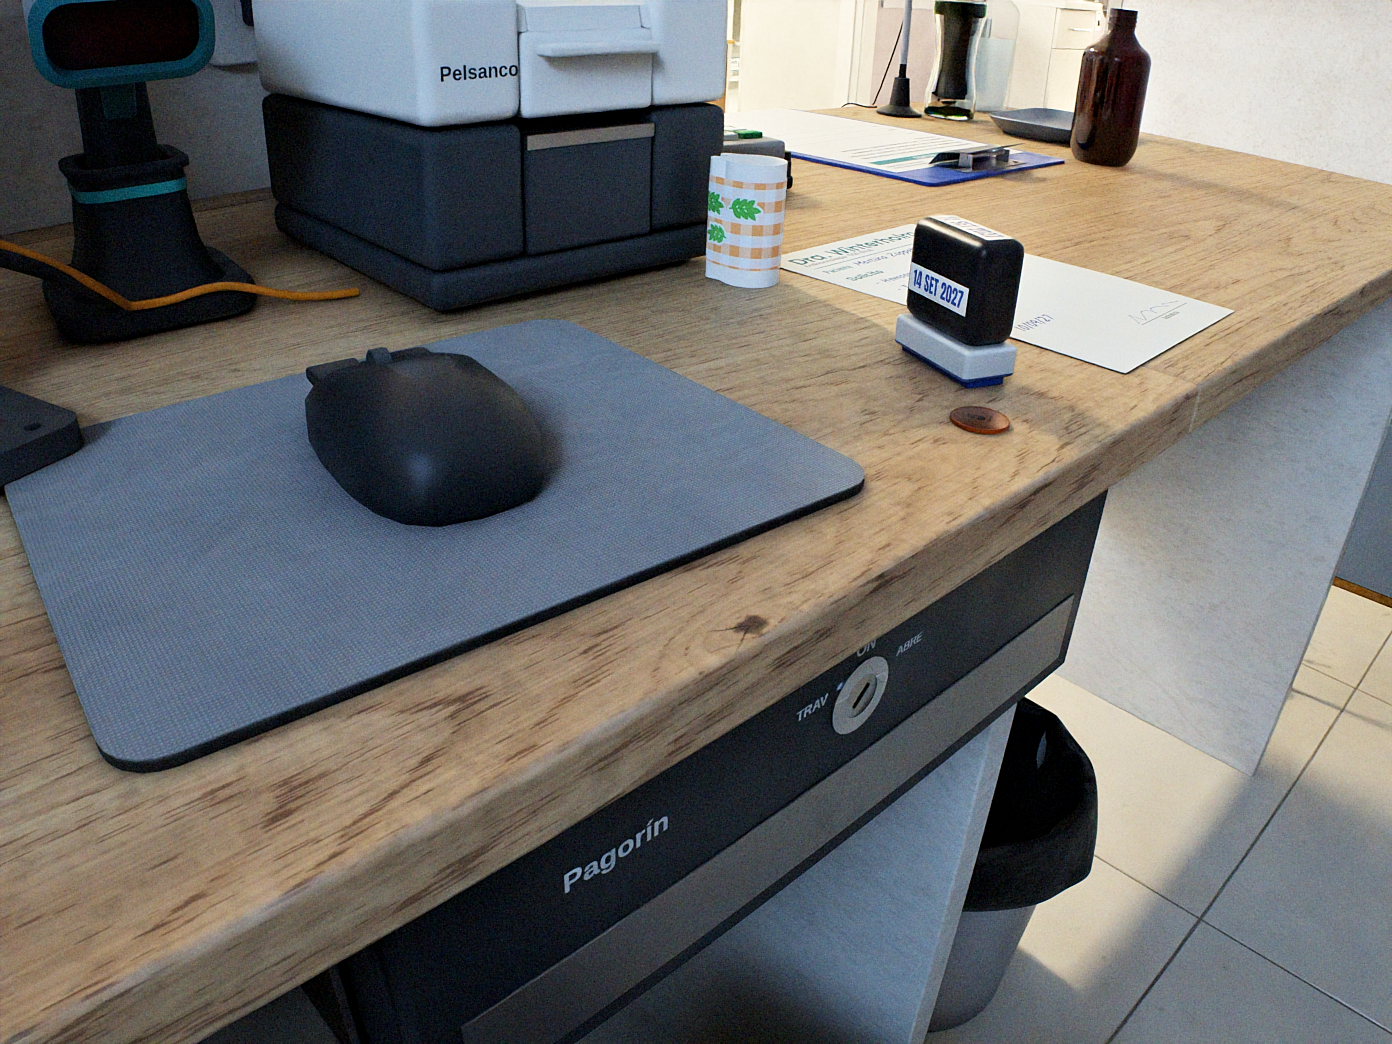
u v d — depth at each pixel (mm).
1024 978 1016
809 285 516
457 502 283
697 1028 905
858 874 659
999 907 828
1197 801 1245
